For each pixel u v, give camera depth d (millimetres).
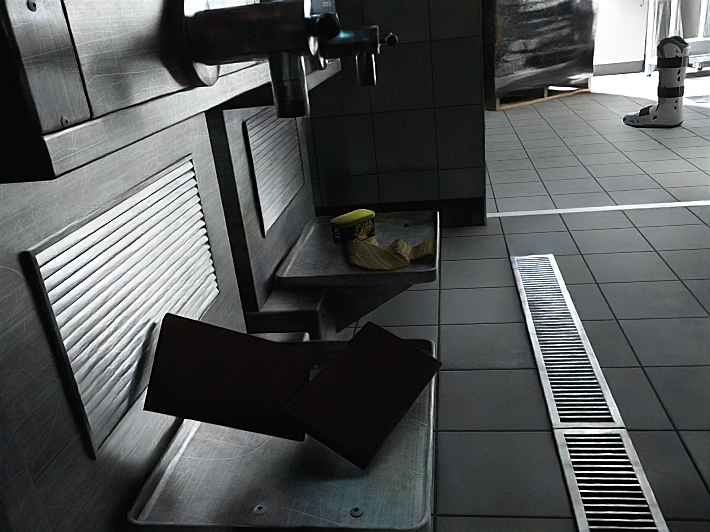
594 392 1165
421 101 1959
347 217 1279
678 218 1959
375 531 542
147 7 486
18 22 338
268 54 548
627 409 1110
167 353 649
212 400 651
